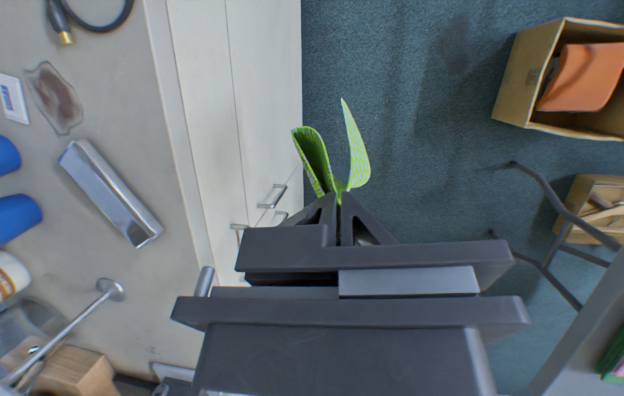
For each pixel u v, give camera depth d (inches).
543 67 27.74
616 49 26.75
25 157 13.41
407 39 36.75
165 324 17.75
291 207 37.36
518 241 47.16
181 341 18.33
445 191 45.58
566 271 48.04
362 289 2.92
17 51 10.76
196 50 12.61
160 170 12.19
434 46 36.51
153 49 9.84
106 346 21.02
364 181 10.34
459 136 41.25
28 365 11.94
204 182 14.45
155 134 11.41
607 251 44.83
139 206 12.76
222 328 2.98
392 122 42.21
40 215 14.97
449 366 2.33
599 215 40.64
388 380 2.36
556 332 54.87
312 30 38.37
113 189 12.03
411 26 35.95
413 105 40.53
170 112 11.18
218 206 16.25
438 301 2.59
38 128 12.40
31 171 13.78
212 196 15.43
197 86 13.01
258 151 22.62
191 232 13.55
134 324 18.55
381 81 39.85
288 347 2.72
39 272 18.06
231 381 2.61
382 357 2.50
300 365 2.59
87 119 11.68
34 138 12.72
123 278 16.35
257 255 3.36
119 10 9.35
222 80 15.47
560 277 48.83
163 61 10.42
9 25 10.29
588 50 27.20
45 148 12.88
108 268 16.20
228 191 17.49
